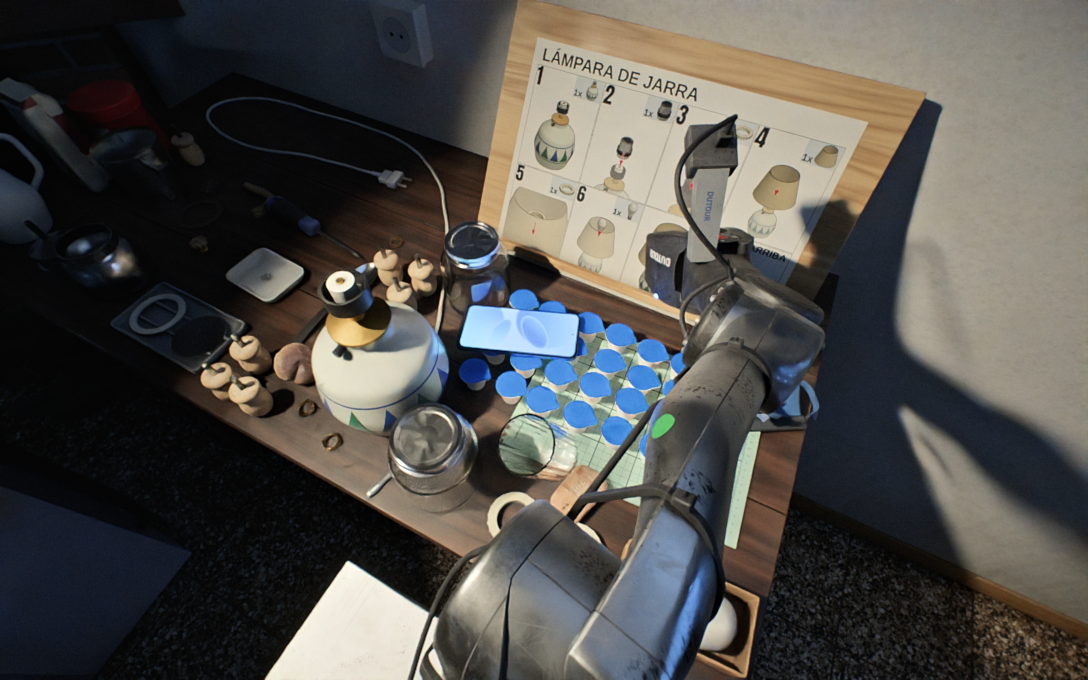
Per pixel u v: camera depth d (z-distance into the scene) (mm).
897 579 1303
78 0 973
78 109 826
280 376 632
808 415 591
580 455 607
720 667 465
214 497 1400
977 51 516
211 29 1043
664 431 193
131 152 765
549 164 725
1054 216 594
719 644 457
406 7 760
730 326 301
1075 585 1097
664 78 628
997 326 731
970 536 1140
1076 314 666
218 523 1360
